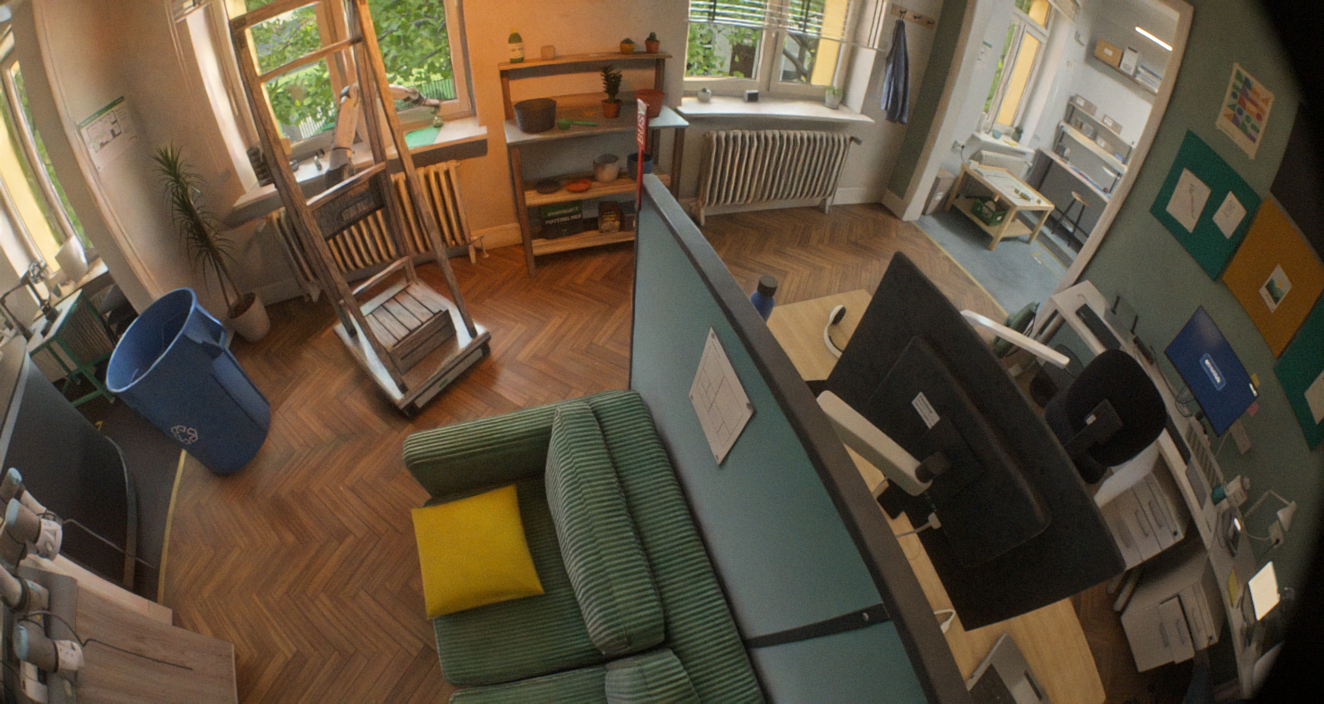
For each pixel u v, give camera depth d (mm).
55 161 570
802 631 485
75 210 787
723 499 723
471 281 2444
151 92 1035
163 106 1135
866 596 350
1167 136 794
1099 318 1328
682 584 738
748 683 601
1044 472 373
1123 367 837
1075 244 3497
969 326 494
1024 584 385
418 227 2296
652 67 2087
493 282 2438
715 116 2279
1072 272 1723
